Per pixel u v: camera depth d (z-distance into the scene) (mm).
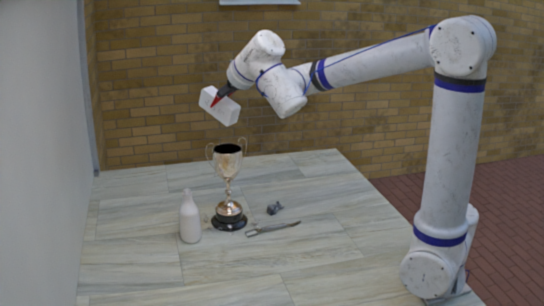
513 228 3188
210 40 3119
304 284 1419
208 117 3356
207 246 1604
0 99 784
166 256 1537
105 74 3004
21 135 929
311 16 3239
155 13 2929
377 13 3363
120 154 3280
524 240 3022
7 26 820
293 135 3610
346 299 1348
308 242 1640
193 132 3372
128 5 2851
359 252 1580
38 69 1112
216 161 1608
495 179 4000
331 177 2130
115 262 1485
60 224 1250
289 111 1282
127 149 3280
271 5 3127
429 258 1092
